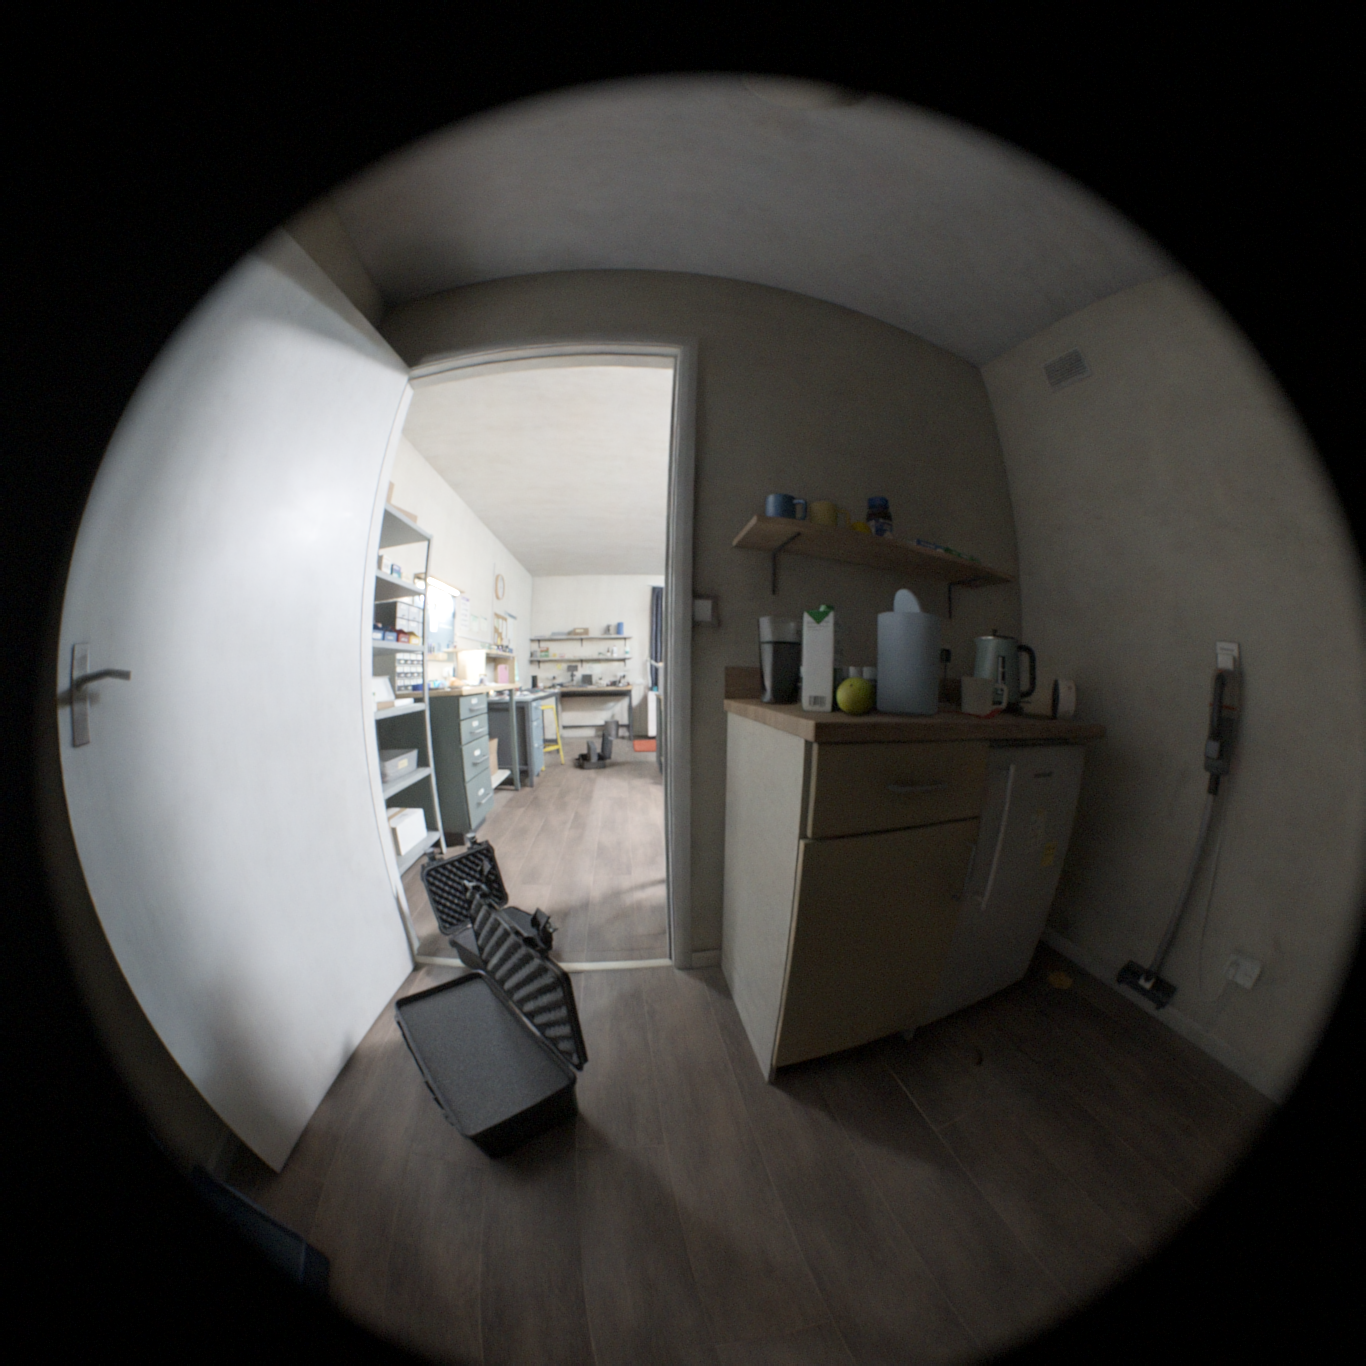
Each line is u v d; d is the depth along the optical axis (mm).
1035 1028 789
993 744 827
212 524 289
